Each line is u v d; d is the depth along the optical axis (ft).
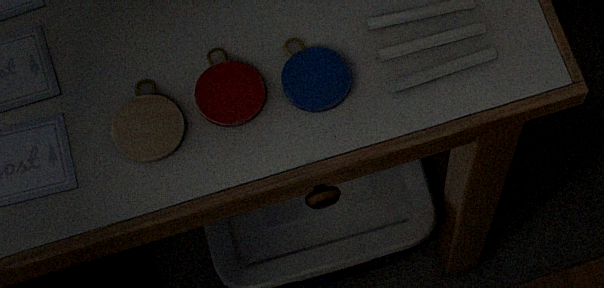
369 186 4.979
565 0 6.230
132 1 3.311
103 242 3.085
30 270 3.090
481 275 5.674
